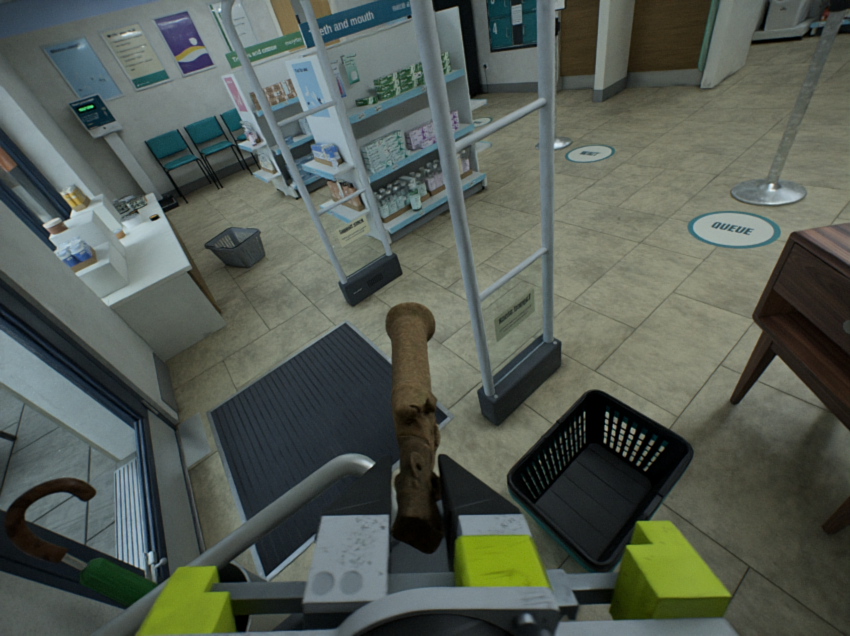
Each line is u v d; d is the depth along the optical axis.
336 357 1.906
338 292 2.377
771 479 1.067
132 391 1.624
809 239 0.849
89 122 4.328
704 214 2.070
